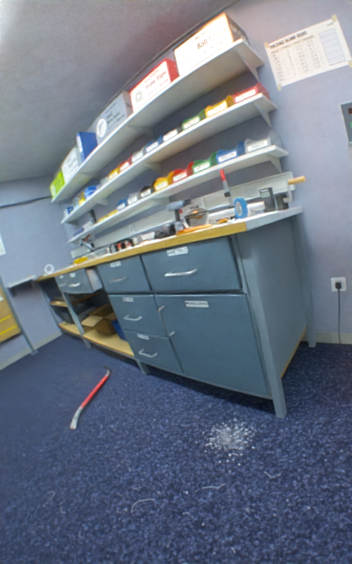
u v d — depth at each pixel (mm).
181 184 1326
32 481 700
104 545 474
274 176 1165
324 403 988
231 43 767
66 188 2046
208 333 940
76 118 1577
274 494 635
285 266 1099
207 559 445
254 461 787
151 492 697
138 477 768
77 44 793
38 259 2535
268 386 918
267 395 916
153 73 1014
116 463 841
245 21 851
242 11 824
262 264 883
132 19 770
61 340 2569
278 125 1075
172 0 714
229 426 992
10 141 1370
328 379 1132
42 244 2576
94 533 513
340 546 412
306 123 1003
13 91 876
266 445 850
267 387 912
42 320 2570
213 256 769
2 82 750
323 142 1007
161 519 586
